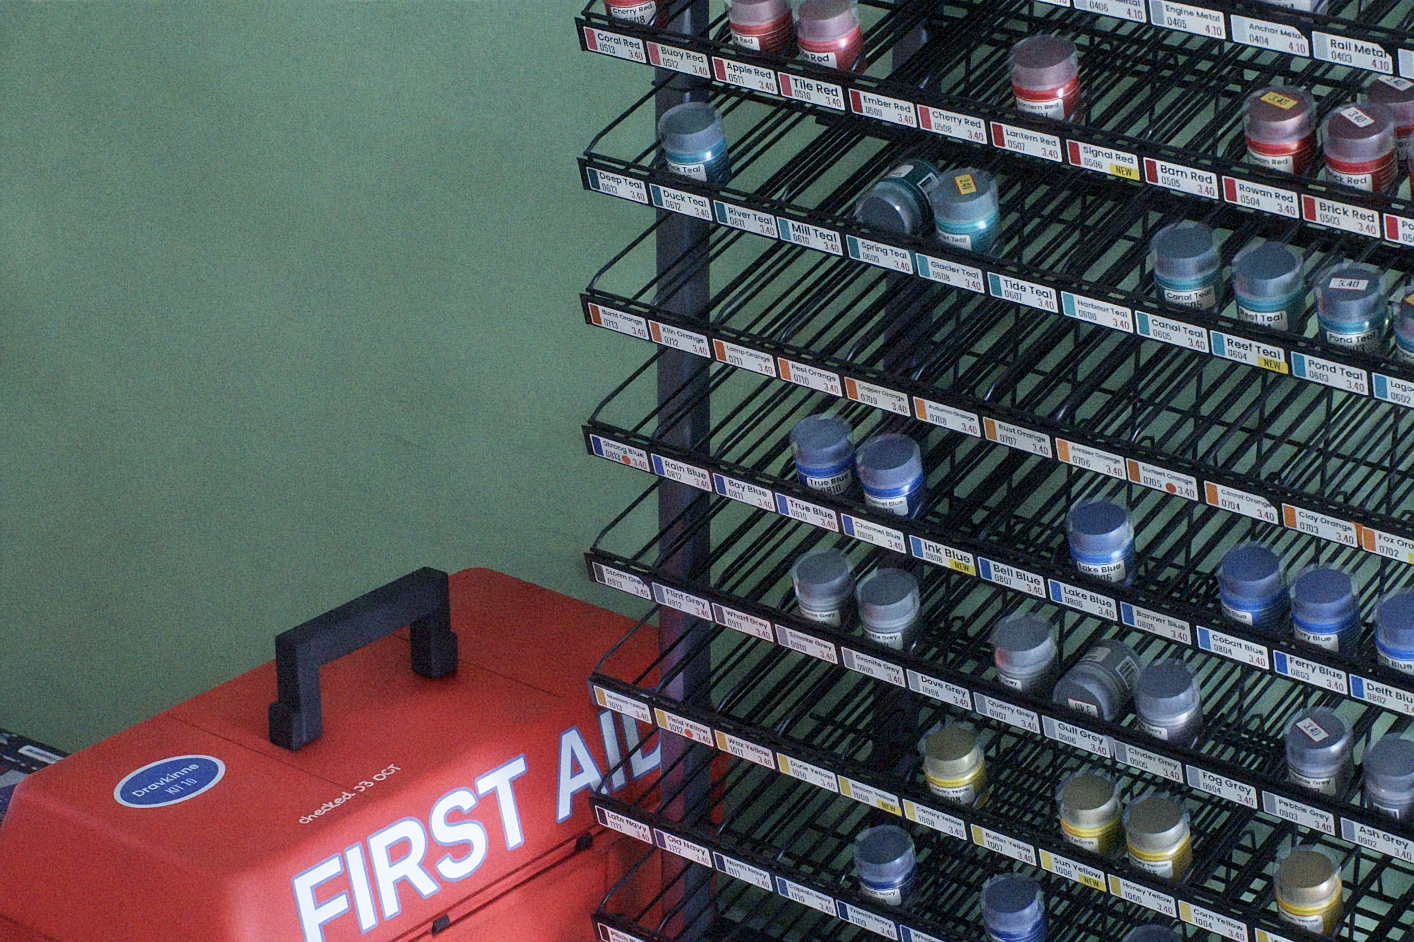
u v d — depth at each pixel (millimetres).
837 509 1940
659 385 2126
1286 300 1732
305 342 2698
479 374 2594
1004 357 2176
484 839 2186
